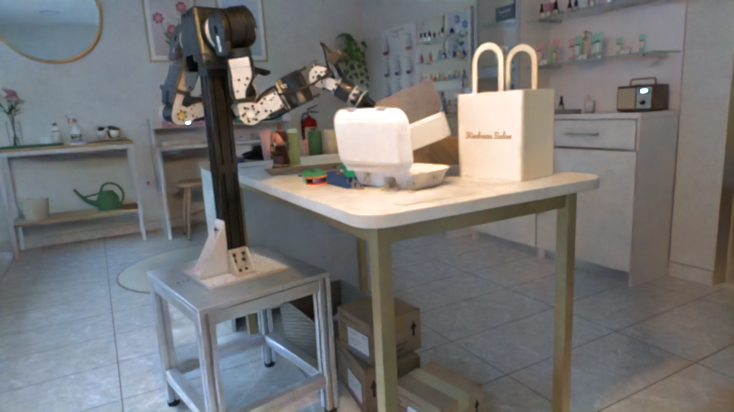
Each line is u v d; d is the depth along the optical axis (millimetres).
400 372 1566
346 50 4669
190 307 1288
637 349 1864
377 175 1223
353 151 1199
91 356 2049
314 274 1466
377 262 1003
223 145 1433
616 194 2445
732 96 2257
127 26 4035
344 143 1212
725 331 1965
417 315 1604
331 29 4876
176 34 1486
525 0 2896
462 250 3241
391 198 1080
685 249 2515
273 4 4570
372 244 1011
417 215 966
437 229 1071
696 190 2428
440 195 1083
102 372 1912
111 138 3853
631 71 2618
